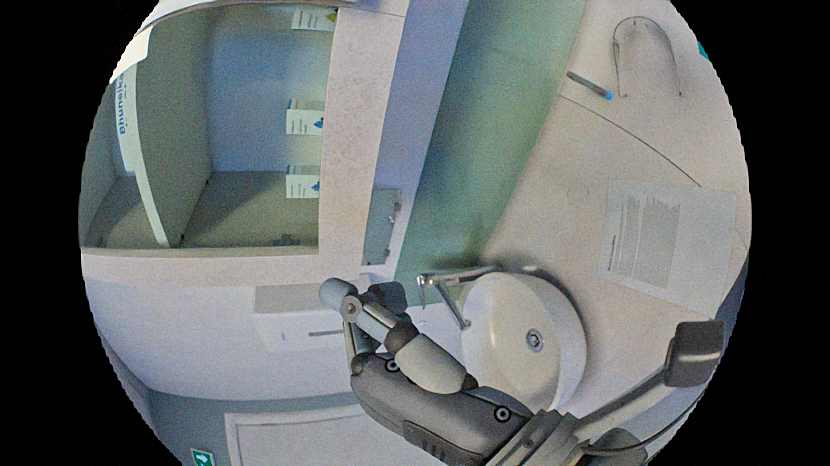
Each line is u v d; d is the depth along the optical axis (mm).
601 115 495
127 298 567
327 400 1401
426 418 102
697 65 245
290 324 664
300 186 365
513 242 786
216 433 1000
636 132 423
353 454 1183
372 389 114
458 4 426
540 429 87
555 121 619
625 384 419
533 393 632
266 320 626
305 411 1311
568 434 80
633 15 351
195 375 948
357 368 122
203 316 726
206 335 789
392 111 535
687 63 271
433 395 107
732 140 210
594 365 505
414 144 599
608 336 482
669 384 53
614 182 482
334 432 1261
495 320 804
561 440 78
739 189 211
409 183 662
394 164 616
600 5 421
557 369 579
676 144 344
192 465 692
